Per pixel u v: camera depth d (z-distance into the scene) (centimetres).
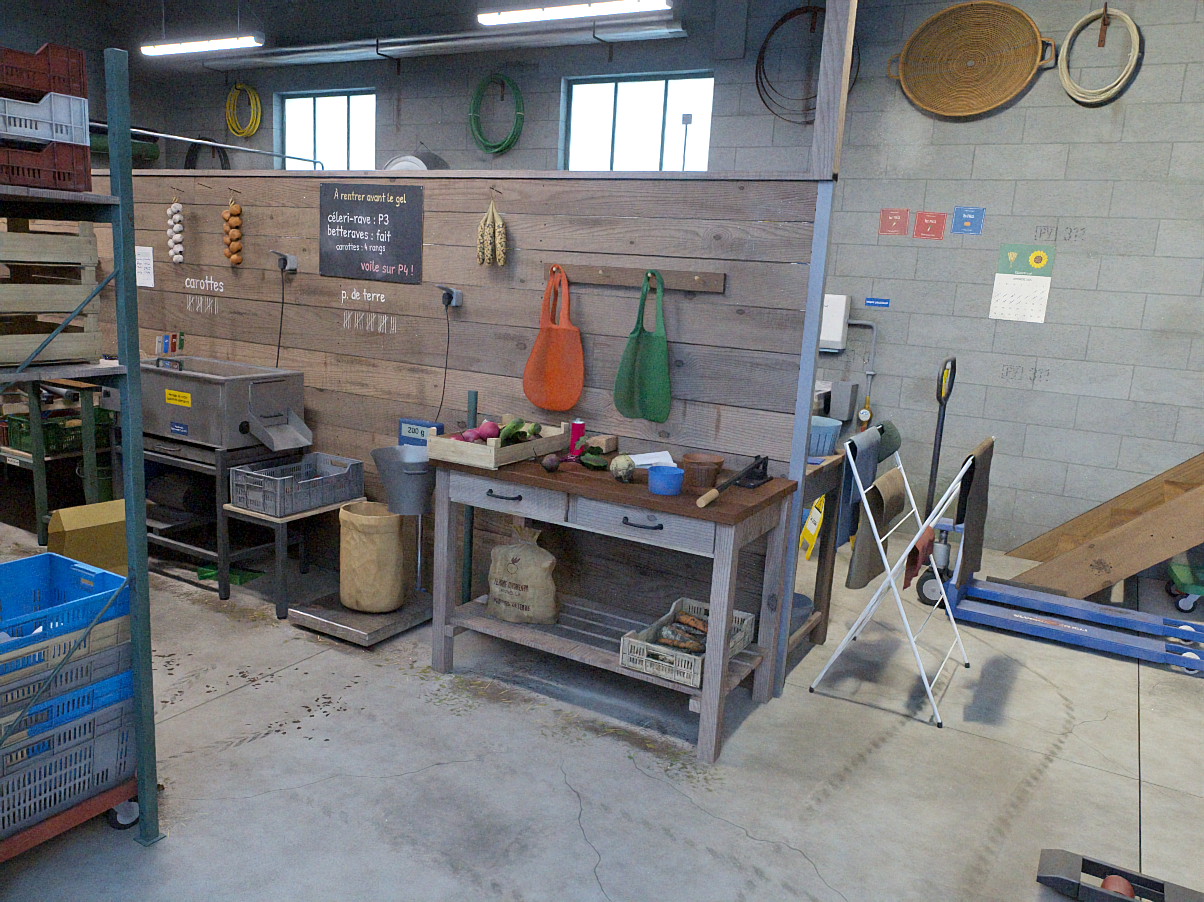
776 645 346.2
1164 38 491.9
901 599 471.6
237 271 466.6
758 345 336.5
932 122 554.1
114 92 208.1
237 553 420.2
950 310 564.4
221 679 340.9
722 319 341.9
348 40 741.8
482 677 355.2
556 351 377.1
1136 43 488.4
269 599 421.1
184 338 494.5
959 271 558.7
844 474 343.8
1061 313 534.8
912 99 545.4
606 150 675.4
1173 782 308.1
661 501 294.6
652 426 362.6
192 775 278.3
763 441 340.7
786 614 346.0
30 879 229.4
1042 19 518.3
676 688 308.7
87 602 226.5
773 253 328.7
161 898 225.5
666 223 347.4
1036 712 353.6
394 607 393.7
